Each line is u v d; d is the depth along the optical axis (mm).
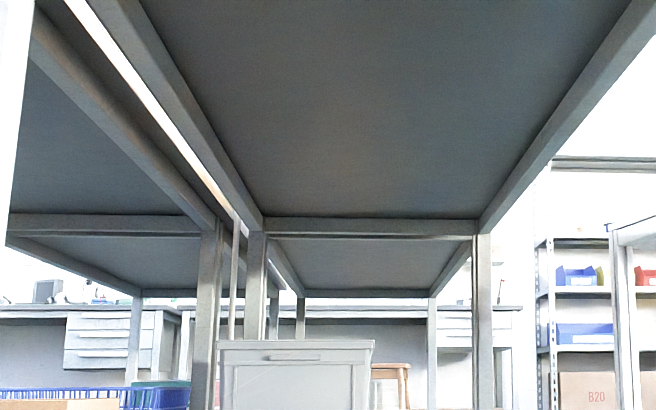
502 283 6057
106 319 4993
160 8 1052
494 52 1202
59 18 1077
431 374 4029
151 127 1529
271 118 1485
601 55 1169
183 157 1729
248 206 2031
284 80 1303
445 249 2925
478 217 2376
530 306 6043
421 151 1704
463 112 1464
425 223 2378
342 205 2201
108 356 4923
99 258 3044
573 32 1137
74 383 5557
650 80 6572
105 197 2081
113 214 2284
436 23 1104
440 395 5822
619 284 1991
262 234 2311
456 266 3029
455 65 1249
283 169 1833
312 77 1291
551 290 5585
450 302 5980
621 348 1958
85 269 3163
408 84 1325
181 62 1227
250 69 1256
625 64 1135
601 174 6342
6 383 5508
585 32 1137
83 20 1098
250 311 2260
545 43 1172
